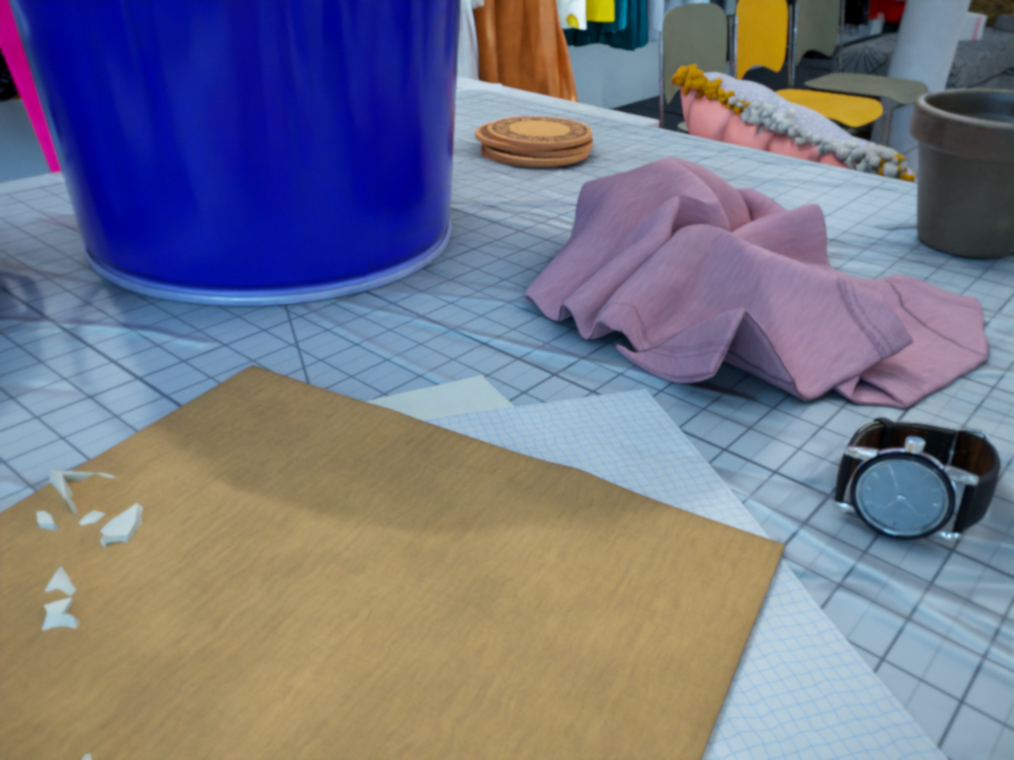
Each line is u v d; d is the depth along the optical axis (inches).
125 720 10.40
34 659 11.14
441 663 11.12
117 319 19.70
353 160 19.53
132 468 14.66
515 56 135.79
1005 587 13.06
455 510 13.88
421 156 21.08
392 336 19.41
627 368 18.47
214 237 19.52
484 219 26.16
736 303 19.51
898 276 22.18
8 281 21.25
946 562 13.49
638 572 12.81
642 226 21.12
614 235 21.30
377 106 19.30
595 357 18.85
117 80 17.86
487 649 11.40
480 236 24.92
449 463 15.00
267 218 19.41
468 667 11.12
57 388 17.07
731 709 10.92
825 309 18.33
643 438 16.13
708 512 14.30
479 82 78.40
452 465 14.95
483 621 11.78
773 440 16.26
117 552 12.87
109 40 17.43
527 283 22.16
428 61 20.07
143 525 13.41
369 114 19.25
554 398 17.32
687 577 12.74
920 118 23.57
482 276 22.46
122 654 11.22
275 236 19.68
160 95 17.83
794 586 12.88
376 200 20.43
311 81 18.15
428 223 22.39
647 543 13.35
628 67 198.11
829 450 16.03
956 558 13.58
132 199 19.40
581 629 11.81
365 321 20.01
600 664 11.30
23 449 15.30
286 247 19.90
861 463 13.82
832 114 122.00
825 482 15.17
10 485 14.42
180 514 13.65
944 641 12.09
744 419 16.86
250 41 17.34
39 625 11.64
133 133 18.44
